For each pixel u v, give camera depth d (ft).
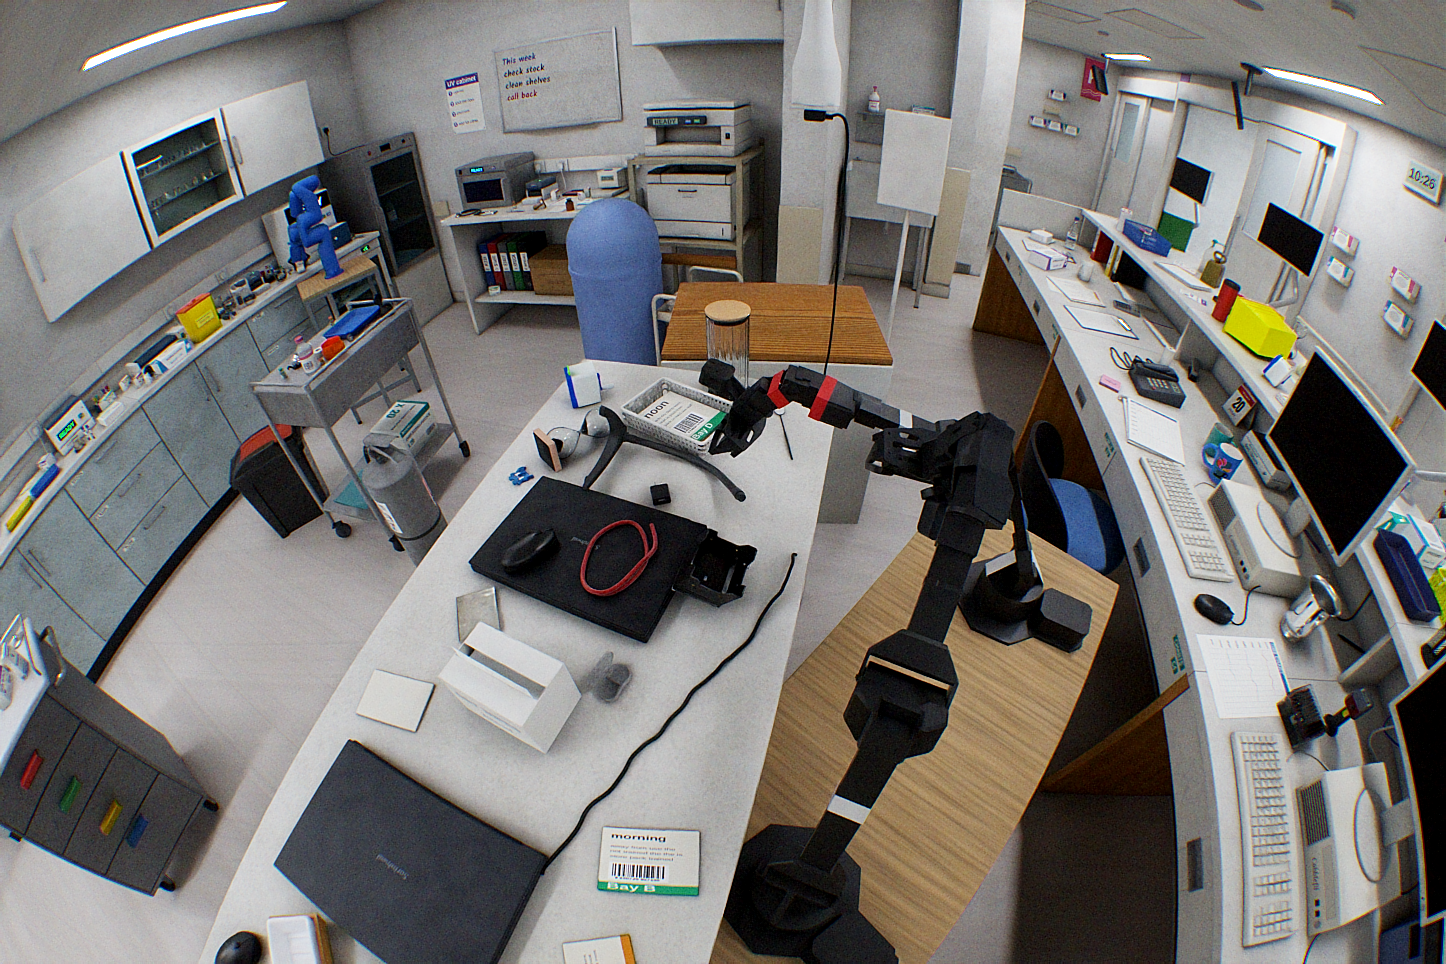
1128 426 4.506
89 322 4.880
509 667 2.222
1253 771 1.989
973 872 2.099
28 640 2.135
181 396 6.205
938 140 5.380
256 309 7.347
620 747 2.309
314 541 7.092
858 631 3.194
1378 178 3.909
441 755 2.229
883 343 5.705
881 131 10.780
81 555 4.473
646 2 6.438
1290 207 6.965
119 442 5.096
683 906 1.788
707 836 2.010
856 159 11.299
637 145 9.415
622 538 3.115
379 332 5.892
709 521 3.328
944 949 3.452
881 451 2.040
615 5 7.366
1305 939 1.086
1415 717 1.136
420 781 2.122
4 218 2.360
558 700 2.279
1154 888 3.381
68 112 2.748
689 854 1.938
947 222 11.335
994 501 1.721
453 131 9.792
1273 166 7.255
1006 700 2.780
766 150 8.937
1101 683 5.223
